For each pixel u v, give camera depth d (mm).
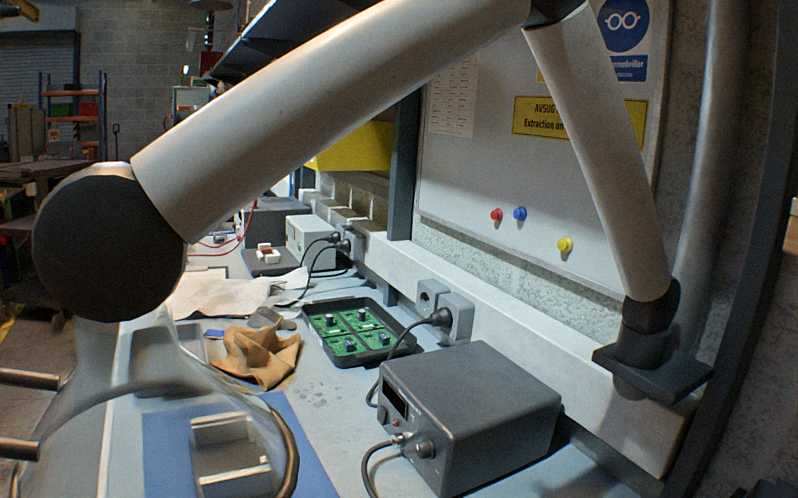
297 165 201
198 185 170
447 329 809
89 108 5874
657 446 465
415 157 1077
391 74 201
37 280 2642
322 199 1591
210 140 172
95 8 7558
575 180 643
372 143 1097
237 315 1004
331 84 188
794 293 381
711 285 474
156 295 178
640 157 315
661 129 513
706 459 442
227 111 176
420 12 202
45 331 2349
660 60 492
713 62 399
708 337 477
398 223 1099
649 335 409
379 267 1137
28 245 3882
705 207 429
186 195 169
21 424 1534
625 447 508
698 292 447
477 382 613
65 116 5709
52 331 2367
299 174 1892
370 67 194
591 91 275
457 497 539
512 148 761
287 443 239
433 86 967
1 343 2106
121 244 165
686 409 453
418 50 203
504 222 794
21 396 1714
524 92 722
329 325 999
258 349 775
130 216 164
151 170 165
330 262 1372
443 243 1005
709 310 476
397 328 992
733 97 392
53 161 2656
